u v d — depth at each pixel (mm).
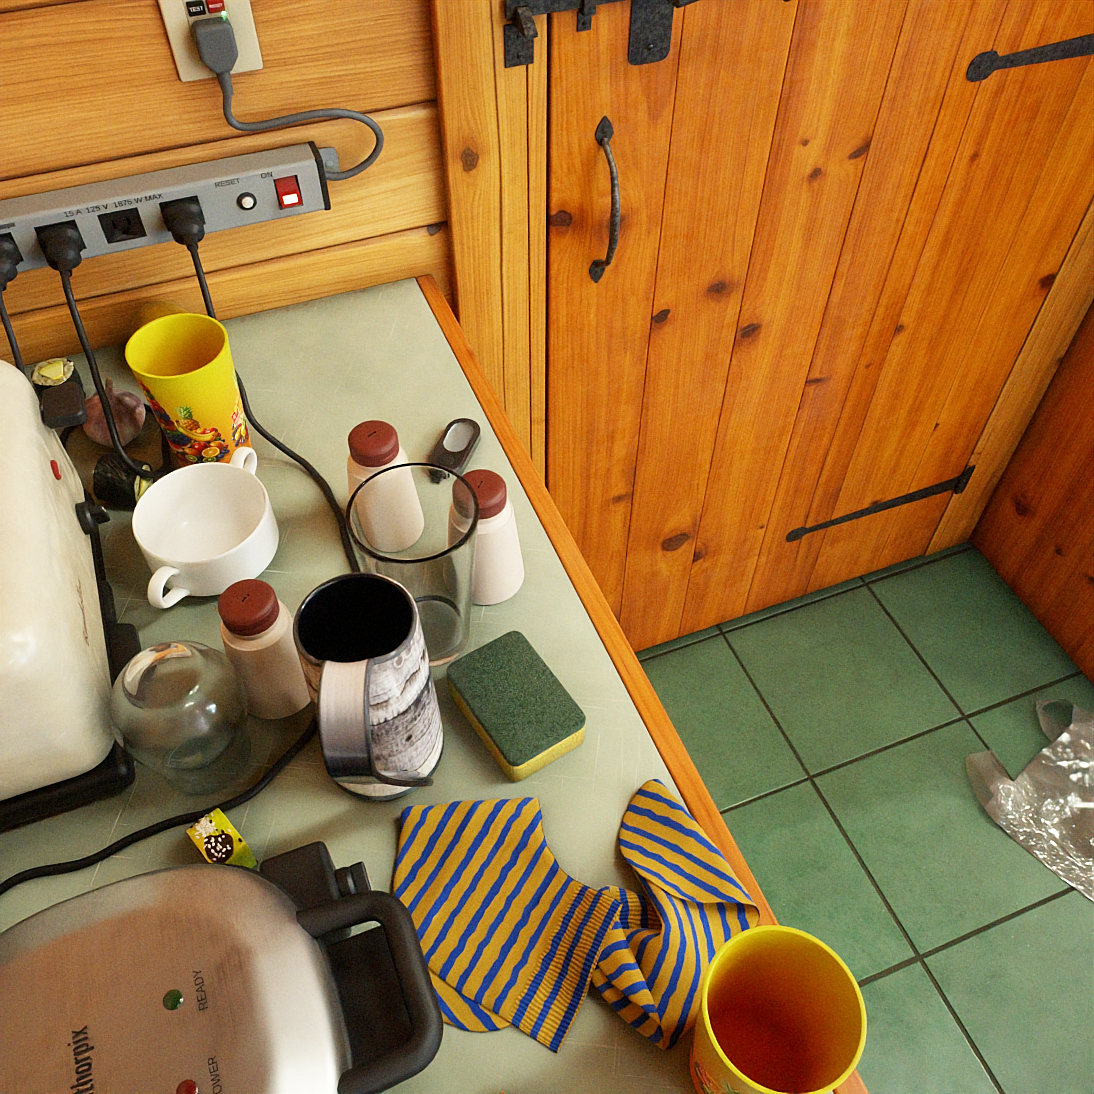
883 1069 1411
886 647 1857
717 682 1807
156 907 549
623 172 1059
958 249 1351
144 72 832
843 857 1604
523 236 1070
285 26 847
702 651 1849
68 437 921
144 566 827
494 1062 595
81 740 636
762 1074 590
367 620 671
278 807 695
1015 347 1574
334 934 611
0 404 683
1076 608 1793
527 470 899
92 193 868
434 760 701
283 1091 494
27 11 774
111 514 863
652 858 664
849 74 1075
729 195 1135
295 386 967
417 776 644
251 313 1038
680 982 611
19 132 830
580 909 638
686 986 612
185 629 788
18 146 838
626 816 690
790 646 1857
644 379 1309
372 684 599
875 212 1242
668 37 962
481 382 972
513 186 1021
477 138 967
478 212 1028
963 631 1881
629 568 1622
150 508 810
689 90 1016
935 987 1482
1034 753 1723
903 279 1354
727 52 1001
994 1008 1463
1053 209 1365
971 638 1871
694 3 949
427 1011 532
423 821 676
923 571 1970
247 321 1028
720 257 1199
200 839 643
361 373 979
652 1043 602
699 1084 568
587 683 760
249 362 988
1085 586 1757
